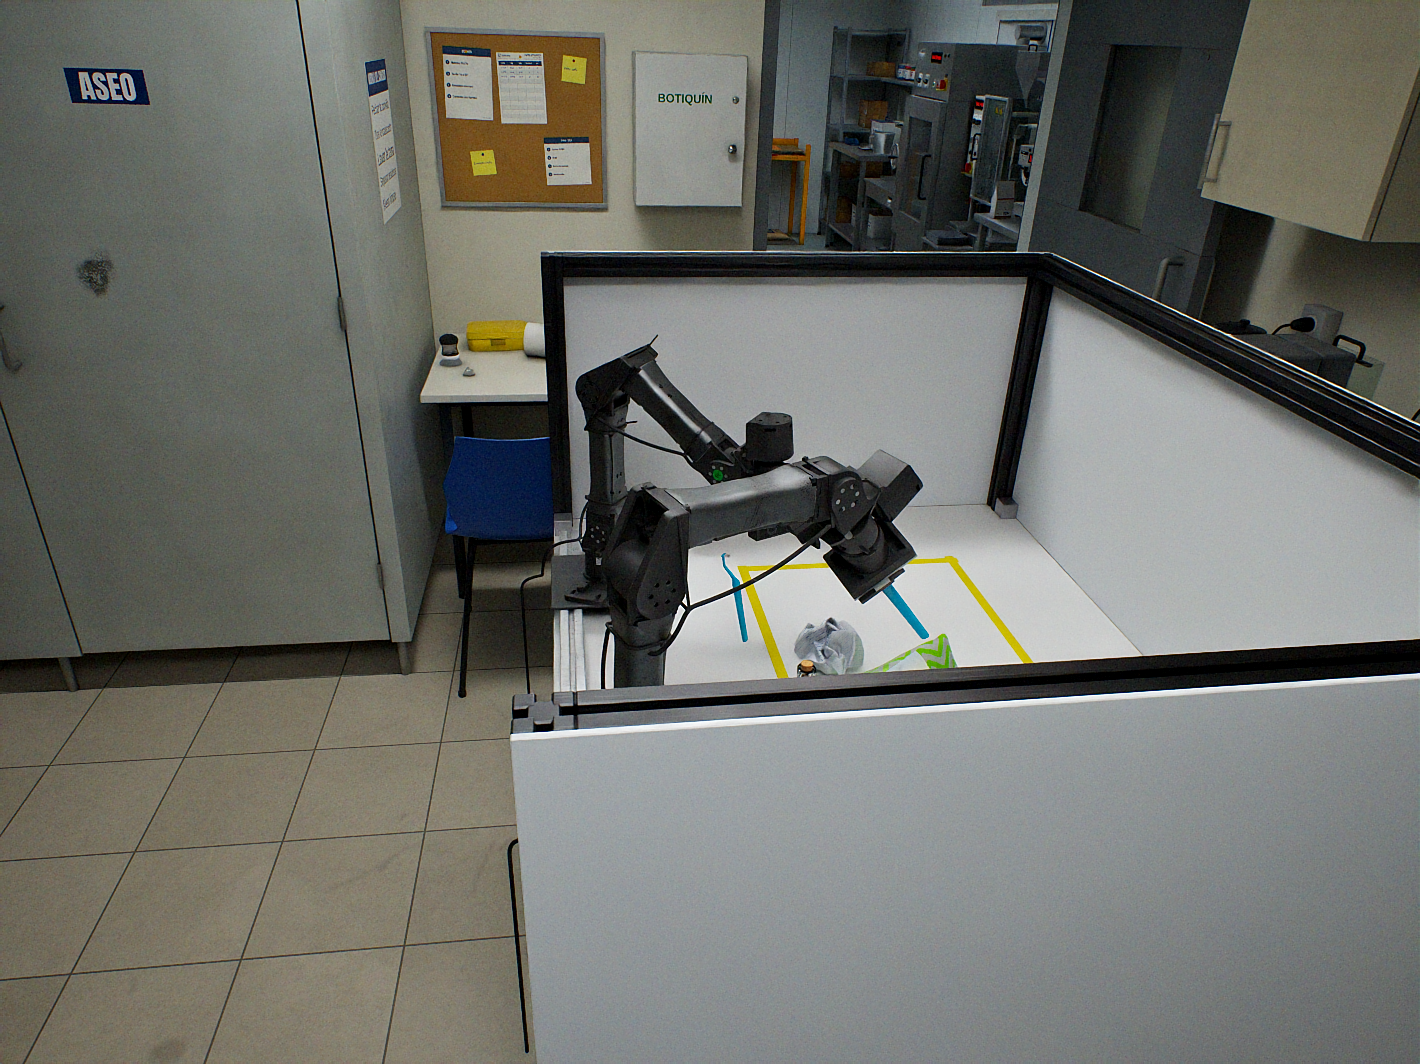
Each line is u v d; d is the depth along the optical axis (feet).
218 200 7.306
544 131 10.494
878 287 6.384
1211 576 4.934
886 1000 2.465
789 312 6.375
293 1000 6.329
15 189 7.095
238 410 8.065
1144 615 5.531
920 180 20.155
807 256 6.091
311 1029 6.153
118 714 8.825
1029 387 6.740
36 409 7.847
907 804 2.151
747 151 10.907
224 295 7.628
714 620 5.735
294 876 7.237
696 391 6.538
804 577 6.220
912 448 6.978
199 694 9.120
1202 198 8.502
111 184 7.162
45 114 6.901
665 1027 2.389
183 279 7.533
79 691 9.102
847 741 2.039
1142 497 5.506
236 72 6.934
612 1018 2.344
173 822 7.677
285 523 8.587
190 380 7.899
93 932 6.743
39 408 7.846
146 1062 5.925
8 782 8.011
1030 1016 2.586
